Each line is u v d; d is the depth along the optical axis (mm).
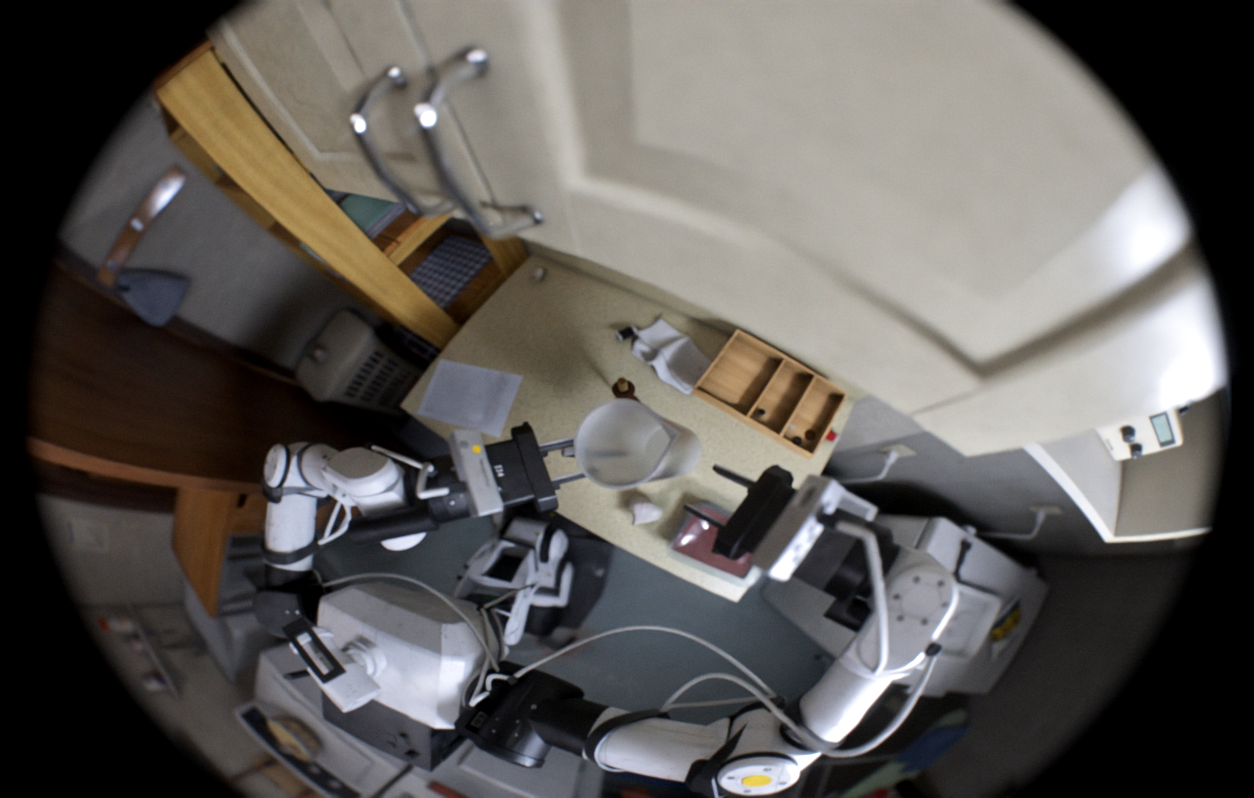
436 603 438
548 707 275
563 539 1007
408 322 715
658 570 1460
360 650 262
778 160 95
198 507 627
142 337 349
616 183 156
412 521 301
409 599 412
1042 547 655
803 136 80
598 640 1361
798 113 72
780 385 696
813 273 142
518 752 212
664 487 710
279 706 423
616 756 211
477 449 305
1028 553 762
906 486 1037
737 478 364
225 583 782
